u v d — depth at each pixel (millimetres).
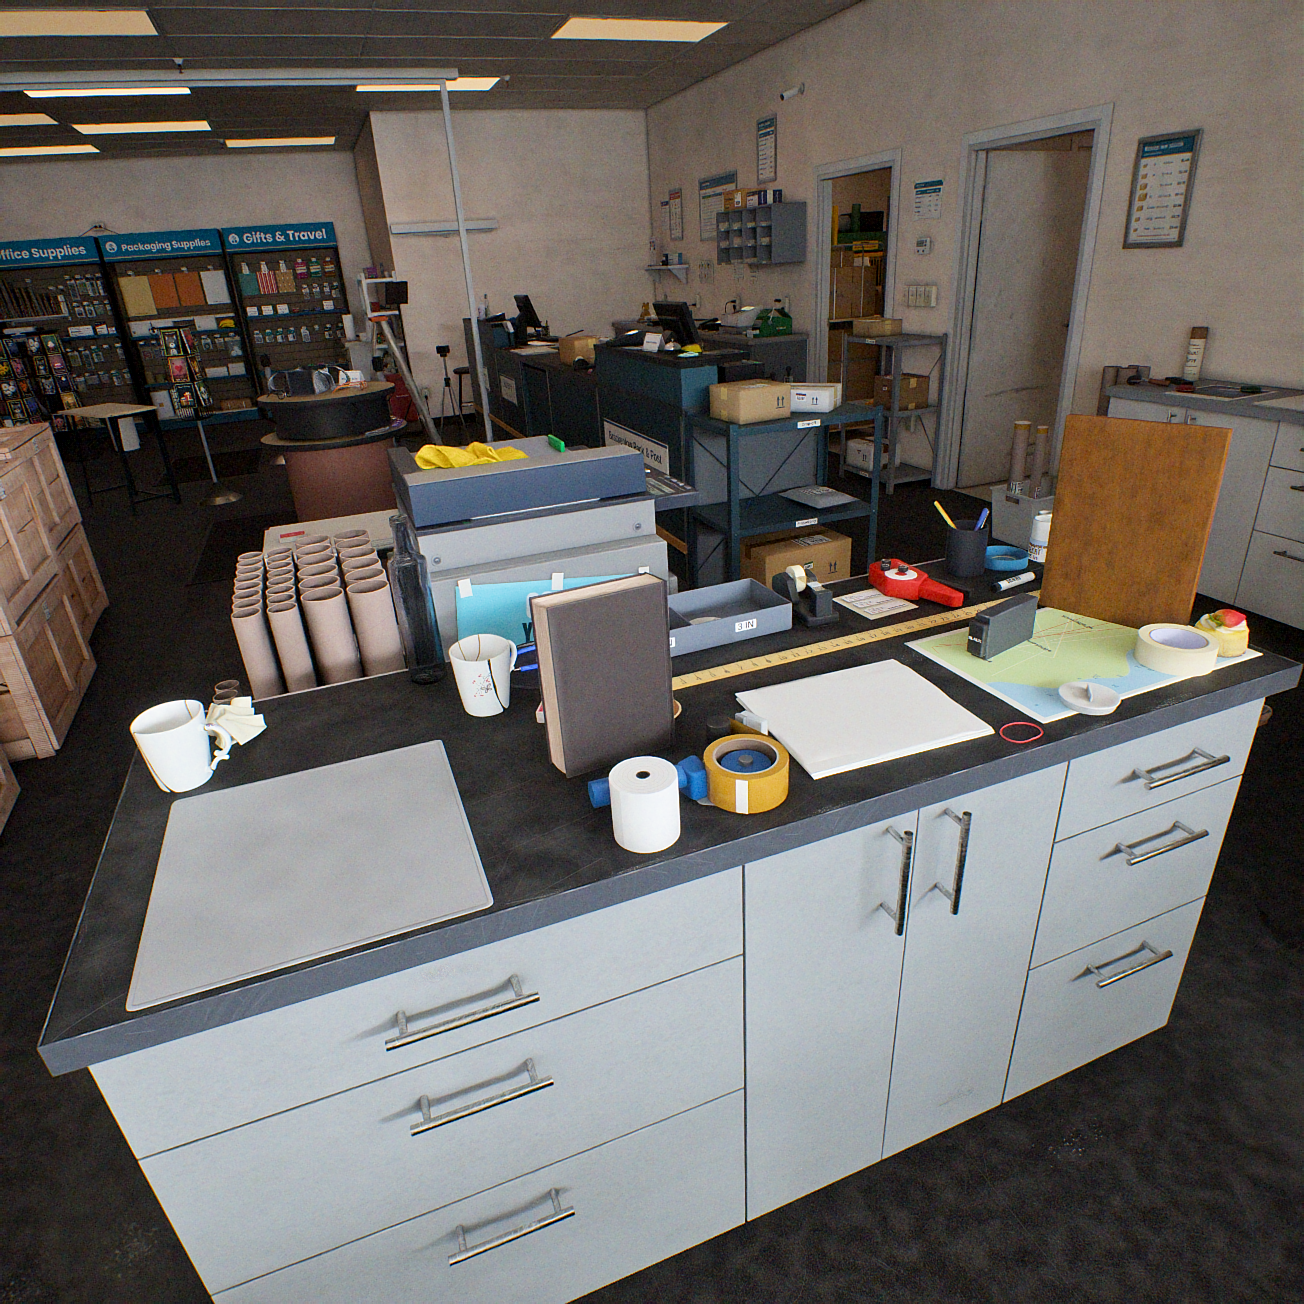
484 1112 1018
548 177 8626
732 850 956
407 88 7007
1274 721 2773
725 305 7695
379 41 5559
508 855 952
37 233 9322
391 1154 989
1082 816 1238
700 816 998
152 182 9533
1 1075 1780
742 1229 1419
